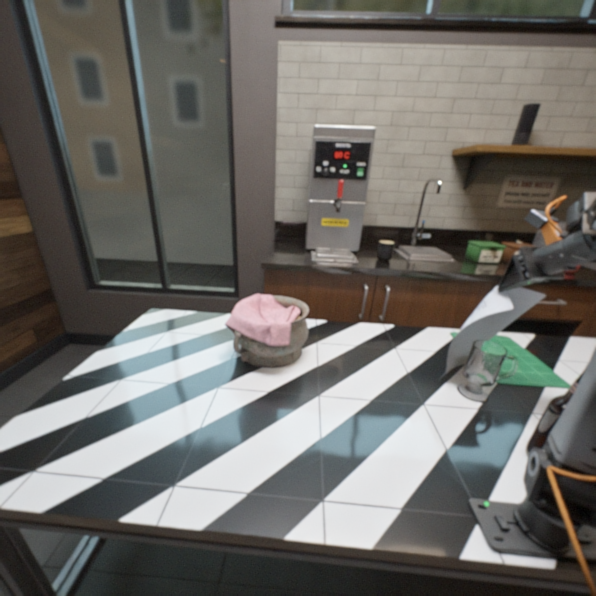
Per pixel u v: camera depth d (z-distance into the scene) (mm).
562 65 1376
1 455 549
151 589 920
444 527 462
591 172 1550
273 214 1742
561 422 421
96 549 853
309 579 959
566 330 1340
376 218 1710
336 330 1063
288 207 1714
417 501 499
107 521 457
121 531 491
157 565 978
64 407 666
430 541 443
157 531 457
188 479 519
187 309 2042
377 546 434
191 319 1101
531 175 1572
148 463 545
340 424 651
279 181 1658
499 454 593
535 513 433
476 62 1390
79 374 777
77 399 691
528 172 1567
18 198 1764
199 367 825
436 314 1302
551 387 801
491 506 485
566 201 1615
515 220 1670
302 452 580
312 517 468
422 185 1624
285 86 1473
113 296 2034
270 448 586
